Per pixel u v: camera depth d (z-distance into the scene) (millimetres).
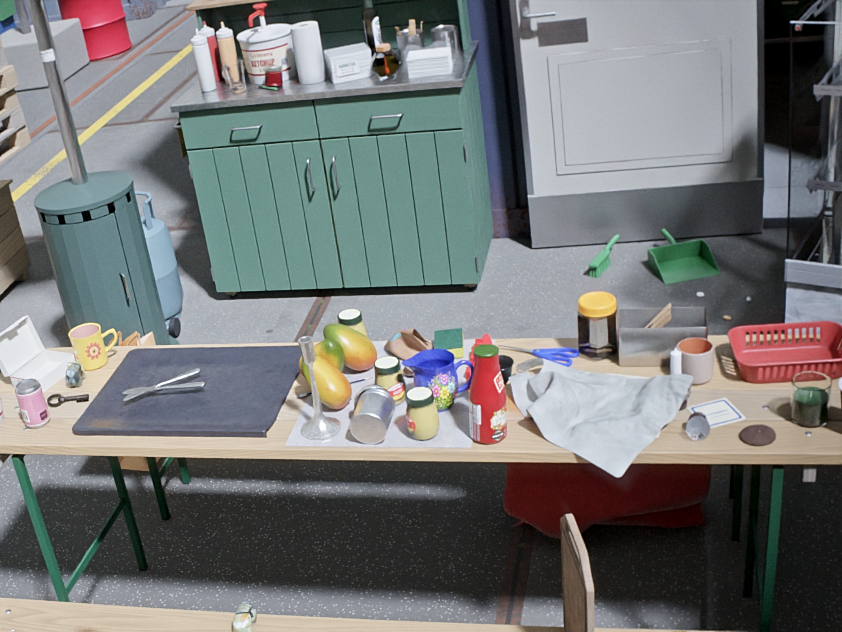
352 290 5046
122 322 4561
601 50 4517
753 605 2902
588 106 4644
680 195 4729
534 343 2785
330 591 3346
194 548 3666
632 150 4686
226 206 4947
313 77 4622
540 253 4988
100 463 4230
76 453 2827
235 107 4698
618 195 4803
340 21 4901
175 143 7474
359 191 4706
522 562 3269
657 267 4568
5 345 3161
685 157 4641
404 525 3540
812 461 2188
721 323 4163
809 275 3530
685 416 2385
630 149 4687
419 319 4686
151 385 2999
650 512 3177
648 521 3266
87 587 3602
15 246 5829
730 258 4589
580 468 3224
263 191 4852
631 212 4825
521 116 4745
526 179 4877
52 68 4238
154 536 3767
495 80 4848
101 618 2703
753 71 4395
